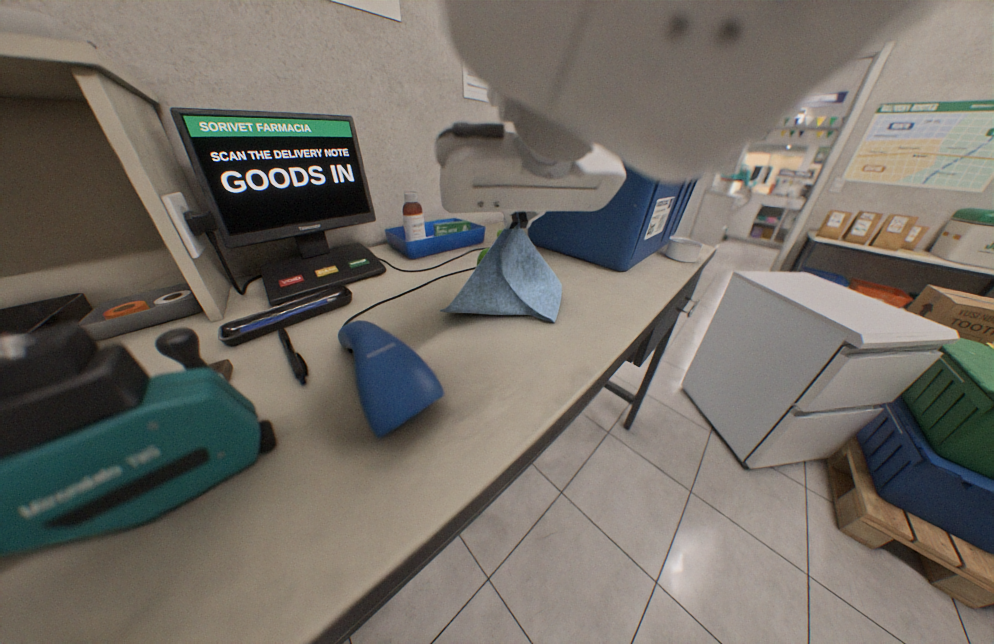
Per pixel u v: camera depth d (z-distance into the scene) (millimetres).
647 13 67
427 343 335
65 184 316
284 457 195
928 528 688
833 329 739
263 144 407
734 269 3358
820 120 5397
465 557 808
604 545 835
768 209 4693
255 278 506
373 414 200
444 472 194
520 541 851
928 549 651
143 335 330
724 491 969
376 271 517
